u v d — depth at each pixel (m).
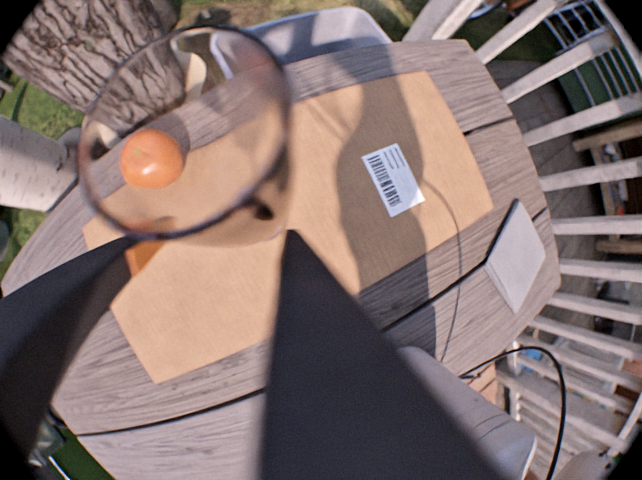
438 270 0.288
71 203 0.215
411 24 0.872
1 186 0.135
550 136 0.380
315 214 0.260
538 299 0.325
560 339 1.015
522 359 0.761
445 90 0.290
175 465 0.236
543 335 1.040
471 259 0.296
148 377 0.236
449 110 0.285
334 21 0.619
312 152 0.259
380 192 0.270
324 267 0.071
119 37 0.148
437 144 0.282
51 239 0.208
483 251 0.299
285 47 0.673
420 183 0.278
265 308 0.254
